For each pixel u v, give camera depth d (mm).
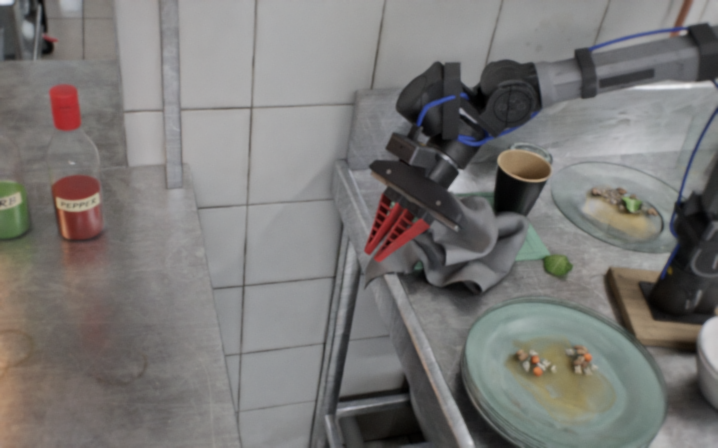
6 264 1013
